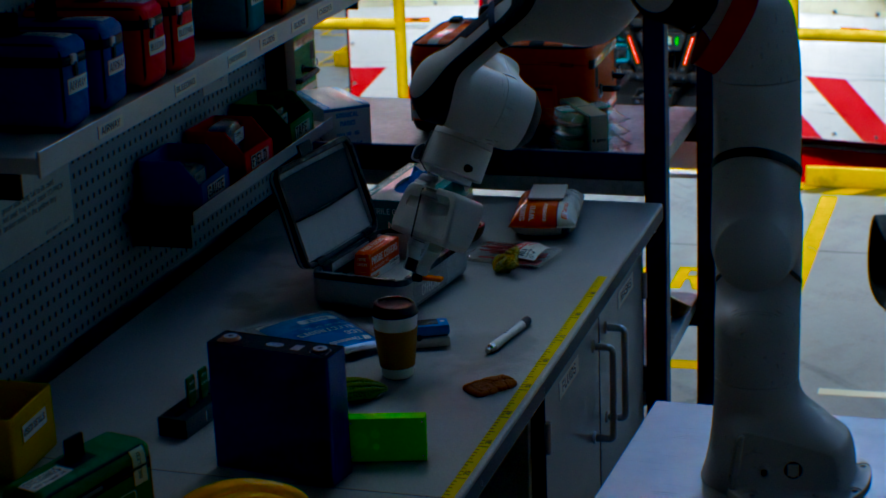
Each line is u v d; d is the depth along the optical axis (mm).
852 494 2419
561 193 3373
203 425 2587
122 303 3088
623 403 3275
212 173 3186
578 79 3810
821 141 7501
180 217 3041
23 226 2762
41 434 2498
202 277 3208
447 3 7748
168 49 2748
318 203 3088
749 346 2407
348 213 3166
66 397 2710
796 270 2444
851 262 6011
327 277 2998
